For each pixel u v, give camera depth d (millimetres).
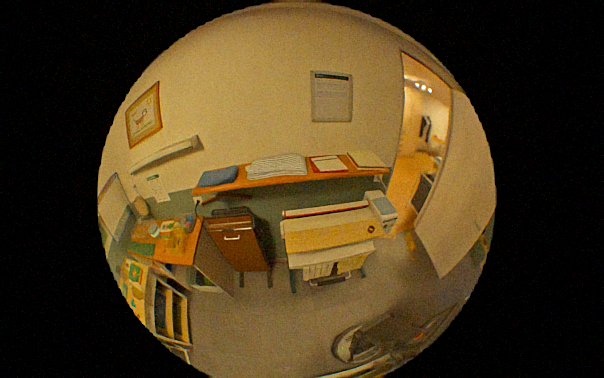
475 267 928
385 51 535
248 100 774
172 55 331
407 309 1128
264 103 805
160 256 887
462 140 808
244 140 936
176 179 999
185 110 700
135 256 924
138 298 439
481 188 615
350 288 1545
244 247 1321
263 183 865
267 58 607
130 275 558
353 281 1609
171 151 751
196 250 1015
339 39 520
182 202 1145
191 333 921
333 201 1367
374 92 794
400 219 2262
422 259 1623
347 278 1650
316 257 1145
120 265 562
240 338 1059
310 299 1488
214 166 1009
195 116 752
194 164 963
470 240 786
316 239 1018
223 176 878
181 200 1130
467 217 895
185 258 921
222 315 1265
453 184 1149
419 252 1726
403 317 1060
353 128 971
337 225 1096
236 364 724
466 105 464
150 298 621
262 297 1510
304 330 1191
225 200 1159
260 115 850
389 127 973
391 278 1540
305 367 778
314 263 1091
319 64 666
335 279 1547
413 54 462
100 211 379
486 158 435
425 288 1257
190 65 484
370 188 1333
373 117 921
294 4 236
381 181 1210
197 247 1046
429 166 3740
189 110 710
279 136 957
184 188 1066
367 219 1139
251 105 799
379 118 925
